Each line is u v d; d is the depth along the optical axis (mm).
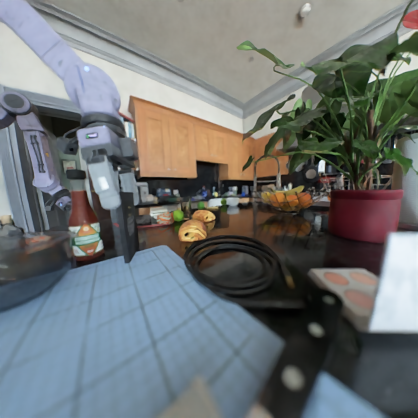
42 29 171
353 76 276
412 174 337
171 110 1945
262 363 88
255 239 324
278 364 75
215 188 3063
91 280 186
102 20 1363
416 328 90
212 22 1471
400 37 1366
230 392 74
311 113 286
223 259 245
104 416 64
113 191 203
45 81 1357
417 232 317
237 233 392
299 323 99
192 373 84
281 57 1932
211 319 125
